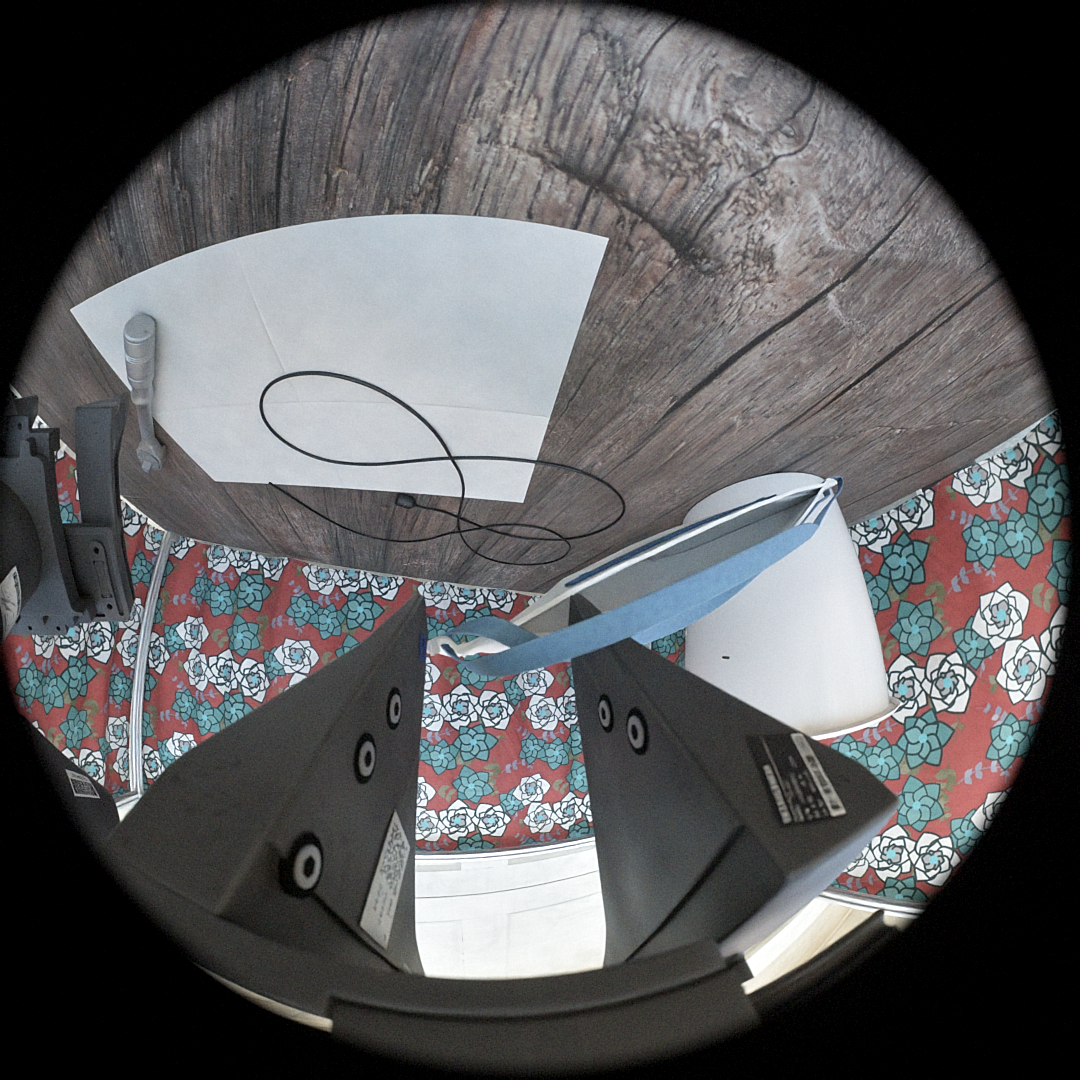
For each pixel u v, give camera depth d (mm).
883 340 141
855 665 213
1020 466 148
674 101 61
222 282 125
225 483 353
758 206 98
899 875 153
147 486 343
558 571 654
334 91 50
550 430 284
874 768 285
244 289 136
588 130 81
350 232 122
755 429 258
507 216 124
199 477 334
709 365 204
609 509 414
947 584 251
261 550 609
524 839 612
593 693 68
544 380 231
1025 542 142
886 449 244
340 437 287
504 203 117
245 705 521
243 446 286
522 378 230
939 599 261
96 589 80
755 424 252
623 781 50
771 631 262
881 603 356
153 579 478
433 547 552
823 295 131
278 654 575
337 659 52
